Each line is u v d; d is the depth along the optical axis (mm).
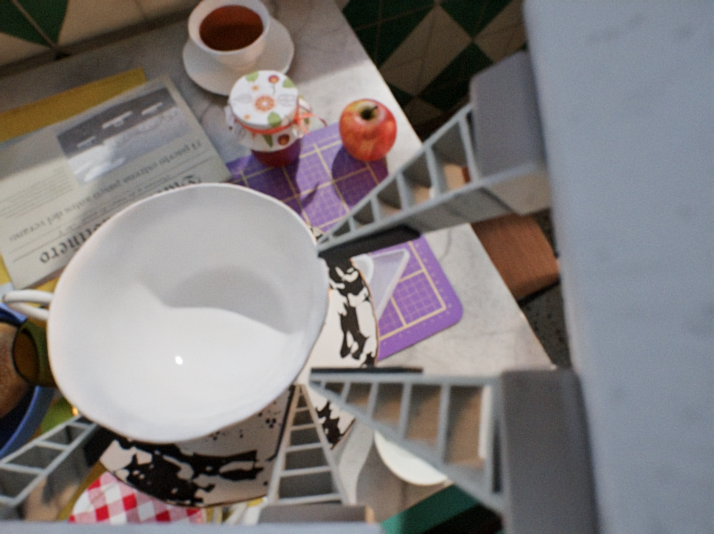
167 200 136
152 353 144
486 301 436
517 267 757
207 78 505
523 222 788
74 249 432
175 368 145
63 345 112
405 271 441
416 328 421
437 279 439
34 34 572
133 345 139
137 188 457
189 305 158
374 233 95
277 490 94
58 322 114
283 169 478
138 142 477
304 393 134
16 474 97
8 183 455
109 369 124
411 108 1196
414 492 374
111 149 473
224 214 146
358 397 90
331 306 177
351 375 87
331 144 491
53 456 106
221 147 489
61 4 554
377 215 93
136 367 134
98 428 116
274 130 396
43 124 491
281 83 402
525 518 51
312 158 484
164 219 140
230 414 108
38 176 459
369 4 787
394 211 100
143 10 610
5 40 562
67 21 576
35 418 363
